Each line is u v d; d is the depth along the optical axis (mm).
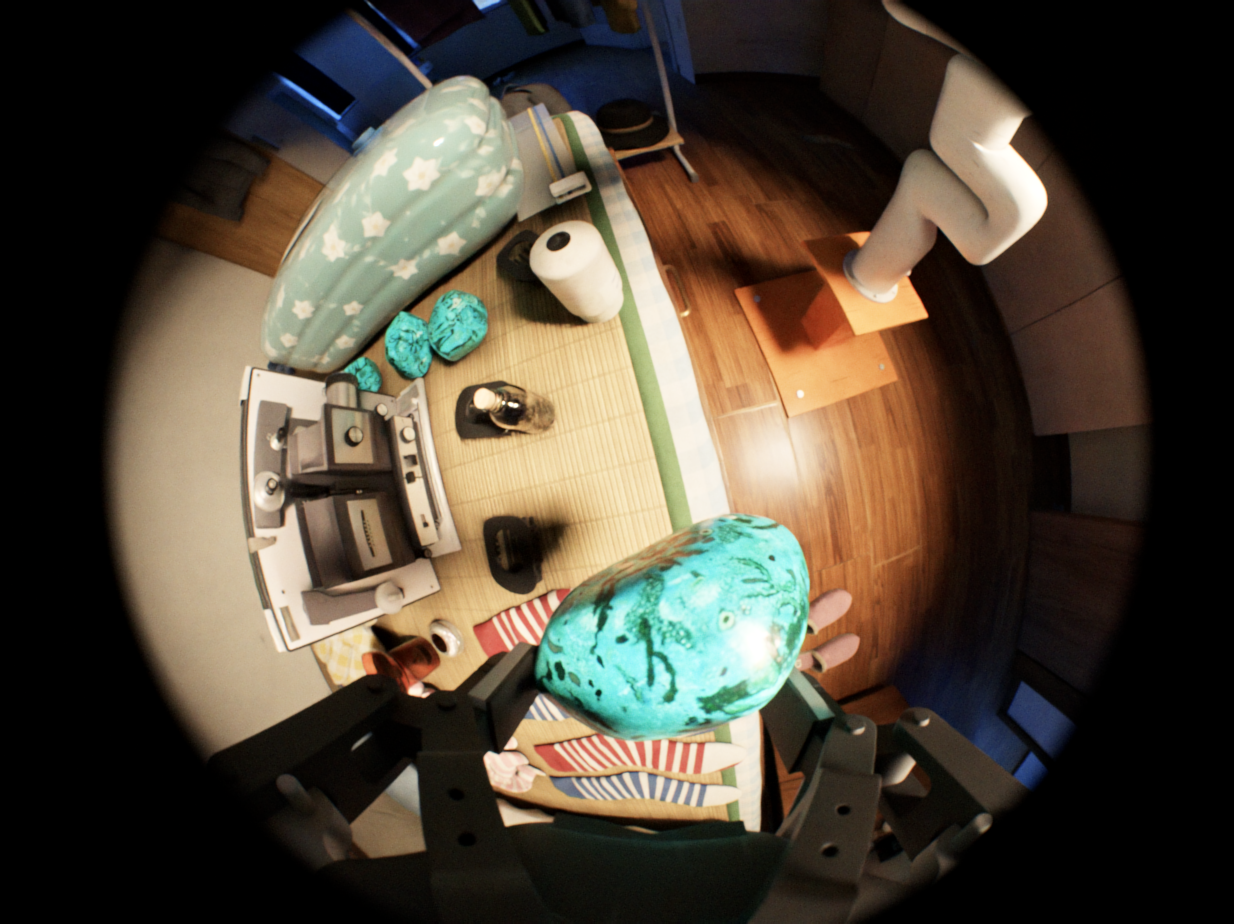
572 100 958
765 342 728
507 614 312
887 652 602
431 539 305
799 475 712
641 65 877
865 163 617
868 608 638
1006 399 500
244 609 361
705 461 285
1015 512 472
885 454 651
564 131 339
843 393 676
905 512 627
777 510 722
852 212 658
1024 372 409
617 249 304
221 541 350
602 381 302
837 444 689
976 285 517
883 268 324
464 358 346
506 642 313
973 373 553
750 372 748
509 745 305
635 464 292
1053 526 285
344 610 186
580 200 320
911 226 214
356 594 208
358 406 300
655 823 262
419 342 326
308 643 138
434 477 336
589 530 301
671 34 501
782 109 692
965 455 567
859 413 674
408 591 290
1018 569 436
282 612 126
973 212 107
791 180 708
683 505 280
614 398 299
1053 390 273
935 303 590
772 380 734
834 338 607
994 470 521
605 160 324
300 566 167
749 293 739
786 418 724
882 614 623
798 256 714
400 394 376
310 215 181
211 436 360
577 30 844
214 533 325
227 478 428
